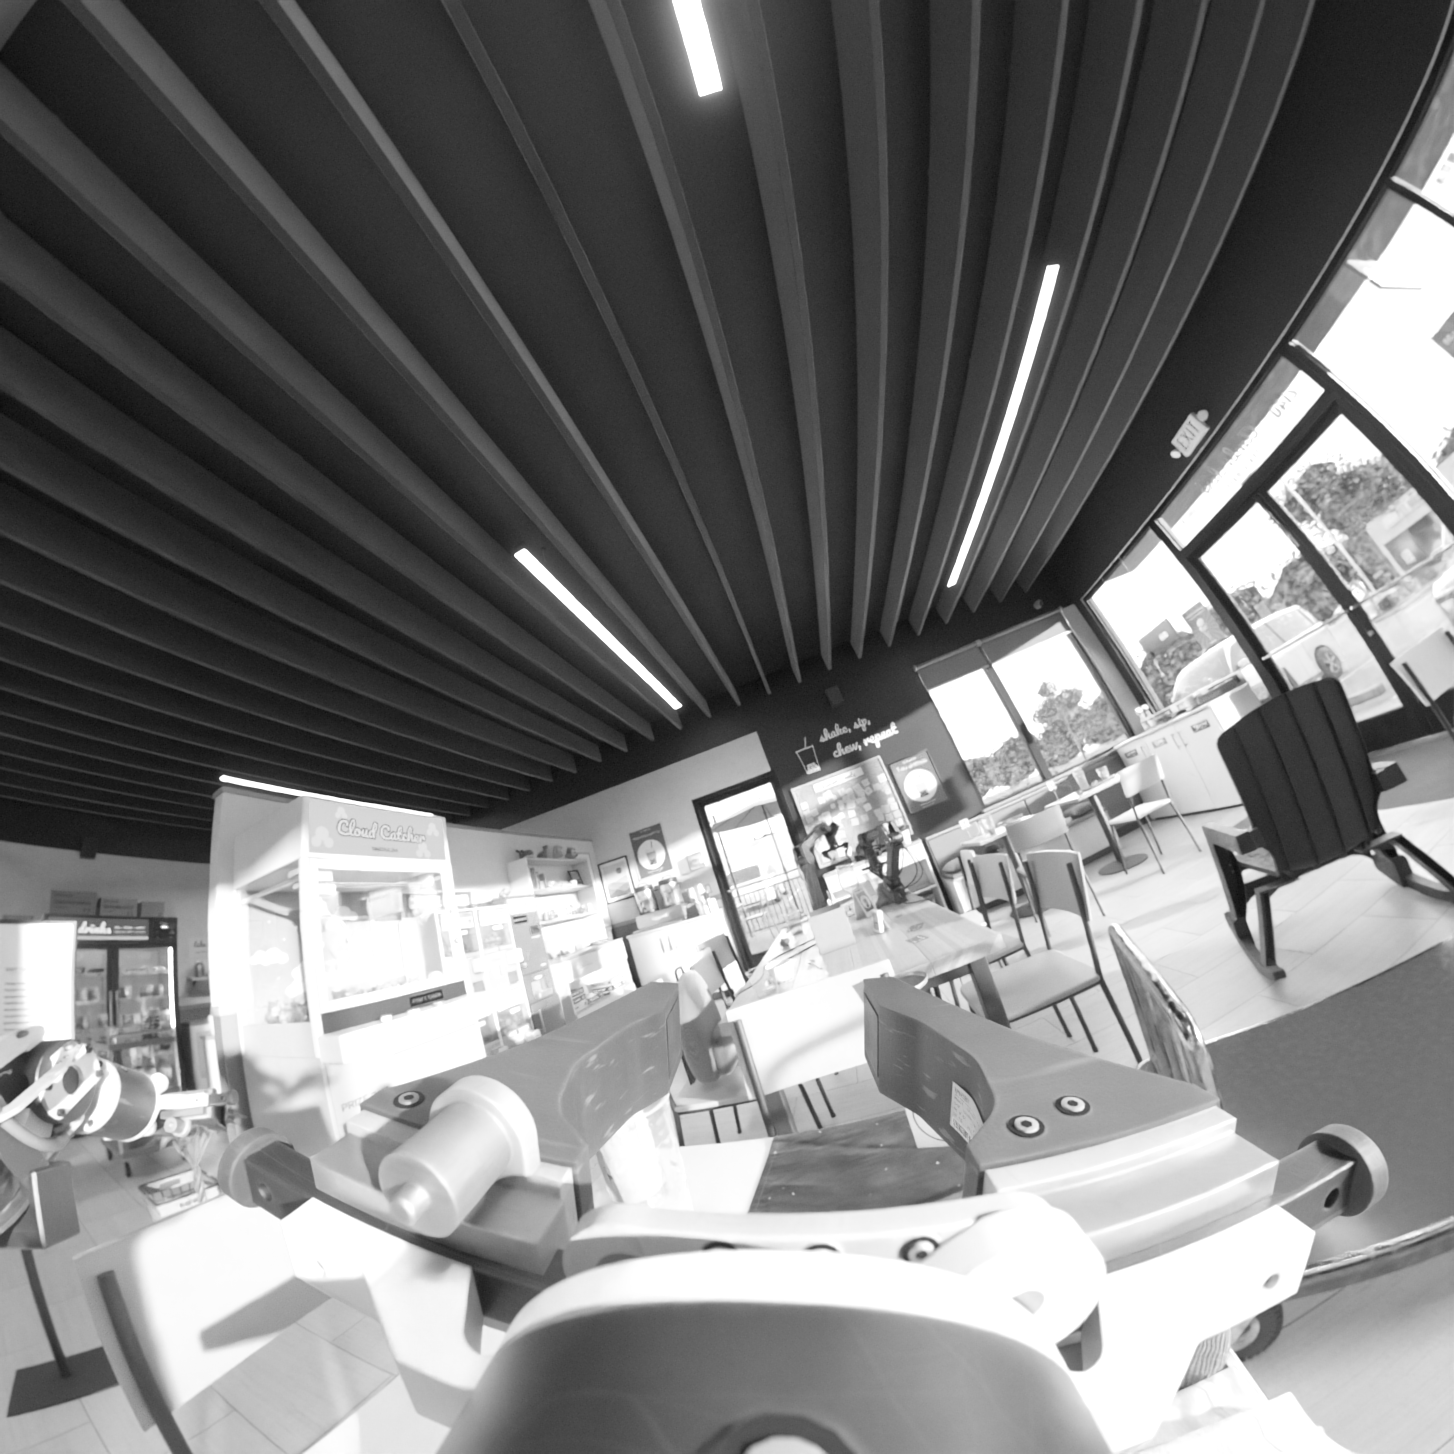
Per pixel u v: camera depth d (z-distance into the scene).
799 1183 0.358
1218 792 2.662
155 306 0.702
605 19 0.499
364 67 0.456
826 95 0.836
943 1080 0.073
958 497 2.942
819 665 5.290
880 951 1.249
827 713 5.086
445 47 0.493
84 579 1.269
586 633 3.430
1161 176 0.956
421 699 3.438
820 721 5.082
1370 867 0.887
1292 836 0.875
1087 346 1.818
